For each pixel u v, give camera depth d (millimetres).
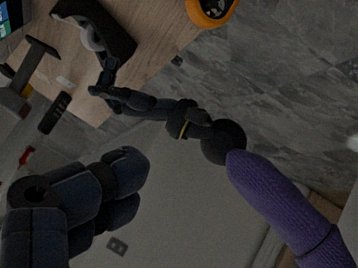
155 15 686
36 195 147
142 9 691
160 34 736
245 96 2664
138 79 998
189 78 2862
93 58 1030
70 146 9822
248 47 2140
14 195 132
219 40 2224
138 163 157
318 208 3590
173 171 3395
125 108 657
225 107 2989
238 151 632
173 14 655
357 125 2272
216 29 2144
